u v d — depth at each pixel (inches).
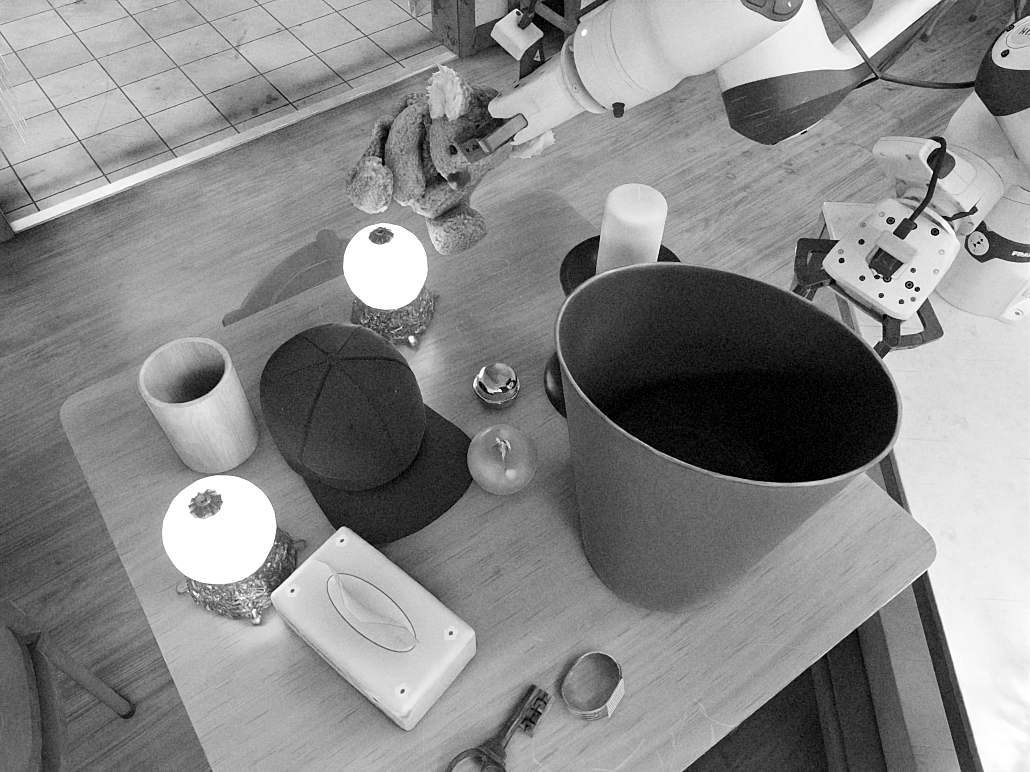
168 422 32.22
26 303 80.49
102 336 78.09
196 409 31.65
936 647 39.35
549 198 46.78
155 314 79.90
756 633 31.49
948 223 32.68
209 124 98.53
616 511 26.93
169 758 55.57
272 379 33.49
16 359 76.22
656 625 31.62
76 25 111.40
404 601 29.48
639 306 28.32
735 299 27.56
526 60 30.17
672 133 99.05
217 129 97.96
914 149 30.10
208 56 107.41
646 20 25.24
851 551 33.66
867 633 54.01
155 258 84.58
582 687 30.14
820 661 54.87
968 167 30.57
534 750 28.79
